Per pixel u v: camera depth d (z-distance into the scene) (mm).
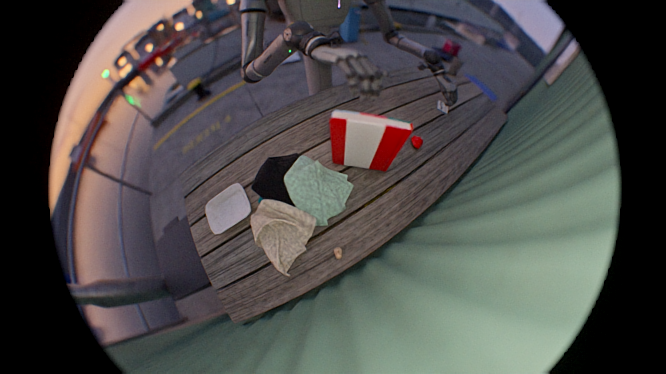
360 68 223
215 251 390
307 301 357
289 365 114
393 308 154
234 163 485
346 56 219
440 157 492
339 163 469
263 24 334
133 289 260
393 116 548
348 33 2051
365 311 168
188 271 490
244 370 106
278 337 182
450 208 323
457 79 693
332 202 407
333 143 372
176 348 194
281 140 510
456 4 2368
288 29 225
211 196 447
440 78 476
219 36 1671
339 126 306
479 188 279
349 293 253
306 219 382
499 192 181
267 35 2604
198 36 1442
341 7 361
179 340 281
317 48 238
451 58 2036
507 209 127
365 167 464
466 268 122
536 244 56
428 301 112
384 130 292
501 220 130
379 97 583
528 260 57
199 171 478
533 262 51
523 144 211
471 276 109
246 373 101
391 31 539
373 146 353
